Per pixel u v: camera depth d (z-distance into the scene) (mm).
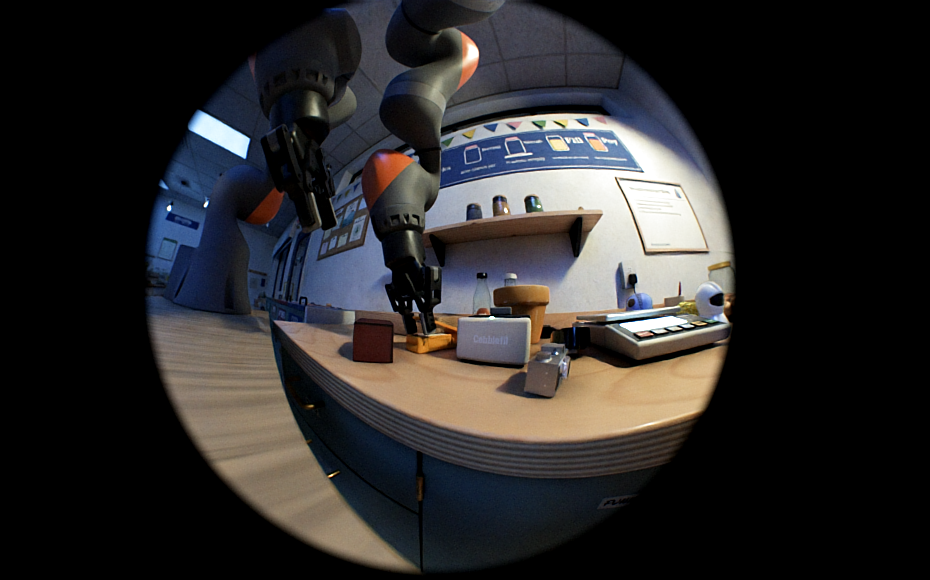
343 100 258
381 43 399
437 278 242
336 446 141
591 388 82
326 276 1308
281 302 630
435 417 81
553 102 733
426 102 182
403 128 227
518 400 95
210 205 130
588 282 480
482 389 122
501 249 671
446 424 74
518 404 90
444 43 108
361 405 102
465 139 913
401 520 68
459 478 73
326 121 102
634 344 91
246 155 972
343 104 269
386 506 84
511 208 682
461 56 134
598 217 394
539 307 310
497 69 640
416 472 88
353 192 1442
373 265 1010
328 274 1295
